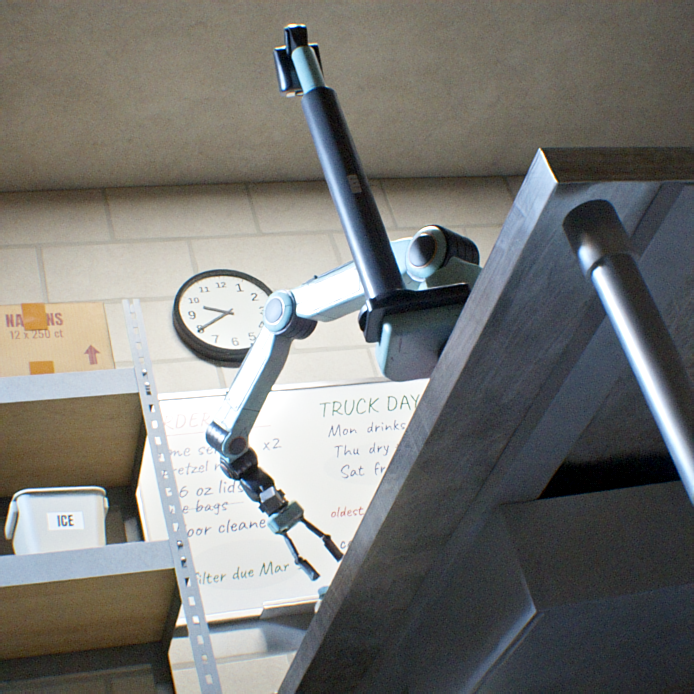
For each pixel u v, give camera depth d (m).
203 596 2.748
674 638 1.768
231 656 2.692
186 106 3.266
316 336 3.282
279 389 3.130
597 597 1.524
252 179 3.563
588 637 1.654
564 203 1.145
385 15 3.180
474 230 3.649
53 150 3.270
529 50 3.411
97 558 2.244
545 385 1.405
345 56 3.263
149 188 3.467
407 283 1.701
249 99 3.304
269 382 1.883
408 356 1.574
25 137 3.205
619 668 1.818
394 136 3.564
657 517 1.618
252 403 1.885
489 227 3.671
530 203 1.100
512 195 3.781
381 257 1.584
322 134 1.711
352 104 3.416
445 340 1.565
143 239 3.352
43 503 2.324
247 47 3.153
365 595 1.779
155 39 3.054
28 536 2.287
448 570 1.710
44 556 2.222
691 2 3.403
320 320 1.826
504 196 3.769
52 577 2.201
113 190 3.433
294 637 2.753
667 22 3.447
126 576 2.362
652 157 1.104
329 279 1.789
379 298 1.529
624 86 3.627
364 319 1.558
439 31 3.272
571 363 1.346
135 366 2.516
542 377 1.396
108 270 3.260
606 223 1.090
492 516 1.593
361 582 1.737
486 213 3.706
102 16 2.952
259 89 3.283
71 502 2.345
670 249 1.202
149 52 3.083
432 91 3.452
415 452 1.394
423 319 1.539
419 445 1.381
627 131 3.800
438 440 1.454
